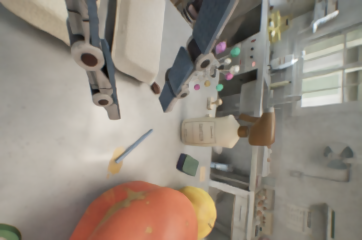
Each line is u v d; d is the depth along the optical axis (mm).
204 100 572
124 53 240
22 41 194
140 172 350
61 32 191
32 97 203
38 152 210
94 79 88
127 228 156
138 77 292
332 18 1440
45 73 213
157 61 291
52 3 166
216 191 1829
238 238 1409
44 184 216
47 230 221
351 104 1306
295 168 1543
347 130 1303
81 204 255
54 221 227
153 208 181
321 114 1447
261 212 1356
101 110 275
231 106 2225
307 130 1511
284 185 1595
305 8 1611
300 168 1512
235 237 1432
